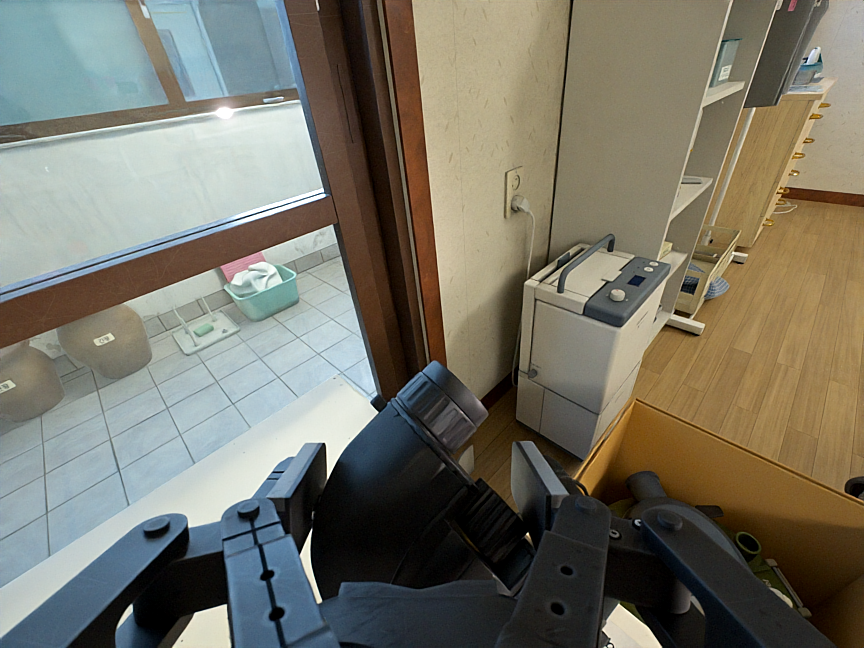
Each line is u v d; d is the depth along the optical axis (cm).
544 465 11.6
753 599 6.6
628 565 8.6
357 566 10.8
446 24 63.4
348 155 65.8
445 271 87.3
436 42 63.2
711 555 7.7
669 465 75.3
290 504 9.8
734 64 103.1
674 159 84.3
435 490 11.1
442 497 11.1
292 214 59.0
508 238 101.8
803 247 206.6
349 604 6.6
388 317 87.9
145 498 46.4
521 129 88.7
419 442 11.7
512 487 13.7
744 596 6.7
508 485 107.5
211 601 8.4
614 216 100.1
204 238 51.3
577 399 96.4
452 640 5.9
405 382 101.9
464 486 11.2
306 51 51.9
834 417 115.4
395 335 92.0
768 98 151.0
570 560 6.9
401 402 13.0
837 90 229.1
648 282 85.5
